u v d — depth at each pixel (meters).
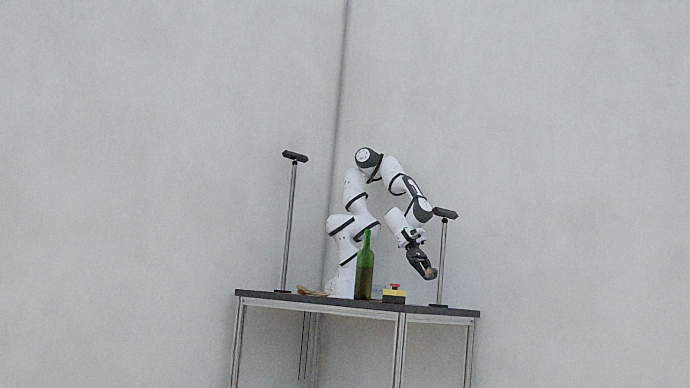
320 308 3.700
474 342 3.877
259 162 4.213
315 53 4.524
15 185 3.250
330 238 4.564
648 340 3.462
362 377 4.310
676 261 3.437
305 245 4.460
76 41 3.449
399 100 4.408
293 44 4.398
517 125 3.966
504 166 3.978
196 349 3.910
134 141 3.658
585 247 3.681
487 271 3.957
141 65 3.687
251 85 4.175
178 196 3.835
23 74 3.276
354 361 4.355
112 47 3.577
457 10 4.262
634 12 3.691
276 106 4.304
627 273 3.553
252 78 4.180
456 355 3.996
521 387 3.773
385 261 4.322
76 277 3.445
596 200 3.679
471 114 4.128
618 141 3.655
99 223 3.527
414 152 4.304
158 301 3.750
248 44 4.161
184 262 3.860
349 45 4.670
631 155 3.612
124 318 3.617
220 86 4.025
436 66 4.294
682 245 3.431
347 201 4.187
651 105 3.588
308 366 4.474
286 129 4.357
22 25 3.274
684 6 3.560
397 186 4.105
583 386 3.601
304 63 4.460
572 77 3.828
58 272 3.385
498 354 3.864
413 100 4.353
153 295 3.730
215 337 3.996
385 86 4.477
